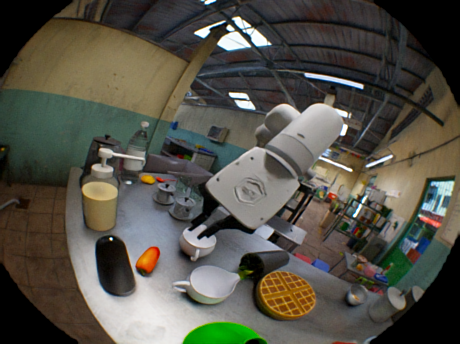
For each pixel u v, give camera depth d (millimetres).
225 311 180
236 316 169
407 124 1965
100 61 861
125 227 335
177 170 2050
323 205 6476
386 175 3078
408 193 1463
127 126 1576
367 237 1900
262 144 583
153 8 1265
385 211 2106
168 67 1499
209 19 2071
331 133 175
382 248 1449
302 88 5356
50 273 254
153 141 1907
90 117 1166
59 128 911
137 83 1364
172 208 532
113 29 642
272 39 2718
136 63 1187
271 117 266
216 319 154
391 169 2796
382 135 4153
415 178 1316
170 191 546
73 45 441
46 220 615
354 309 131
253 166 191
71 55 526
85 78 863
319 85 4517
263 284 255
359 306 136
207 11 1604
